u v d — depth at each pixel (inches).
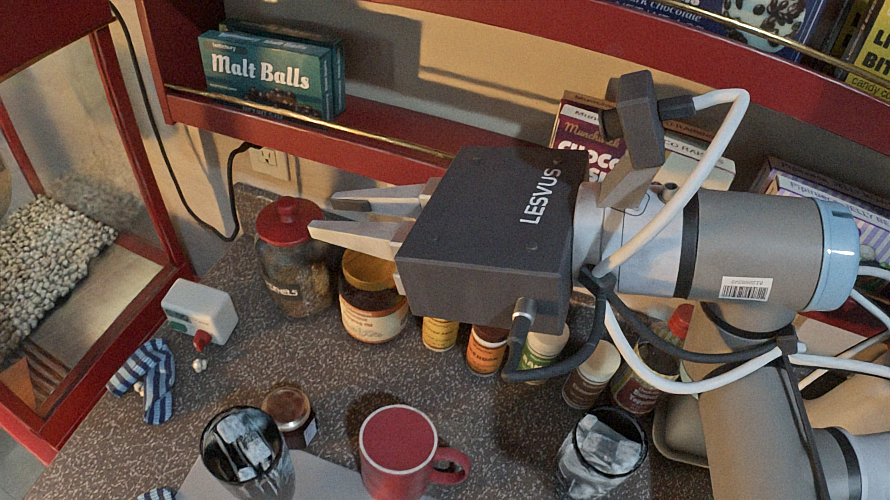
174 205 33.93
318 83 17.69
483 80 19.13
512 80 18.71
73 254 29.68
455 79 19.52
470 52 18.51
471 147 13.23
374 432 19.00
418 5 13.23
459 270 9.81
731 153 17.28
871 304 12.67
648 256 9.54
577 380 23.32
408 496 19.51
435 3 13.03
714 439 9.83
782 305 9.10
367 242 12.09
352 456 21.88
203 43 17.98
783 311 9.25
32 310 25.56
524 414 24.33
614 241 9.74
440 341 25.70
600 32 12.03
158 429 21.30
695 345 11.70
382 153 17.31
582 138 15.59
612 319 10.01
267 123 18.25
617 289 10.38
